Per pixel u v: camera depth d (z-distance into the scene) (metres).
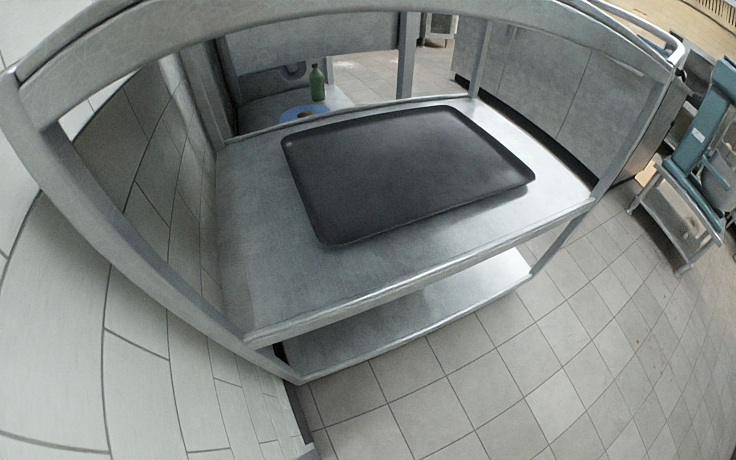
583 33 0.127
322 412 0.706
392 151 0.539
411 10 0.099
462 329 0.857
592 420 0.626
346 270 0.381
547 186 0.499
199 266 0.407
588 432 0.604
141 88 0.275
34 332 0.072
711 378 0.554
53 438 0.053
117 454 0.097
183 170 0.435
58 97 0.052
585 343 0.796
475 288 0.746
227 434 0.268
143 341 0.194
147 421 0.148
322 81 1.293
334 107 1.333
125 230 0.133
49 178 0.071
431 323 0.688
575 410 0.659
